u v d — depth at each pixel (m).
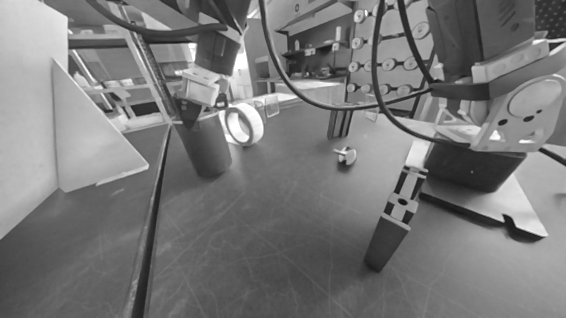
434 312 0.106
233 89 6.219
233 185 0.257
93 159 0.286
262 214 0.199
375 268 0.131
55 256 0.169
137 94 4.915
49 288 0.140
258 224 0.186
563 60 0.122
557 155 0.152
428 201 0.191
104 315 0.120
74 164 0.273
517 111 0.142
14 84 0.173
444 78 0.188
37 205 0.230
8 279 0.150
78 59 1.564
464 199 0.178
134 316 0.125
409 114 1.814
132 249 0.169
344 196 0.213
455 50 0.156
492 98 0.143
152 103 2.225
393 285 0.122
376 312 0.110
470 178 0.190
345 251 0.150
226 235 0.176
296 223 0.183
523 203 0.165
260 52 4.146
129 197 0.252
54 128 0.245
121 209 0.228
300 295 0.123
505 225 0.155
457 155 0.190
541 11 1.052
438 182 0.207
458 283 0.119
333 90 1.319
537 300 0.105
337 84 1.317
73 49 1.385
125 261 0.158
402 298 0.115
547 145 0.274
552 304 0.103
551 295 0.107
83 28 3.734
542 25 1.067
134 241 0.178
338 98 1.373
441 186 0.200
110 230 0.195
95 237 0.187
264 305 0.119
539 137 0.152
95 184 0.296
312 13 2.326
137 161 0.330
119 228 0.197
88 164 0.285
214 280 0.137
